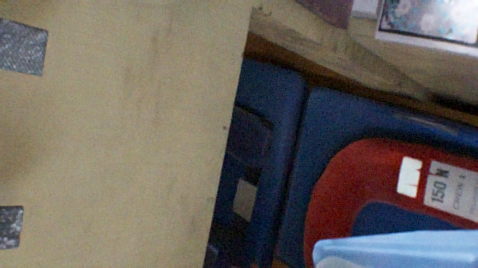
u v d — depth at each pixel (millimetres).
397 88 693
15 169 224
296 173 895
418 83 741
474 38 377
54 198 246
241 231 974
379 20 440
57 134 239
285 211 916
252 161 919
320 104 864
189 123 319
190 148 326
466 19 382
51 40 225
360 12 453
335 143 841
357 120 813
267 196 938
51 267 254
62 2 225
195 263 362
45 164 237
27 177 230
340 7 432
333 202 772
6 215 191
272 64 1049
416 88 740
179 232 337
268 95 947
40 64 189
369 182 733
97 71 250
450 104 944
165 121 300
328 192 780
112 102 262
